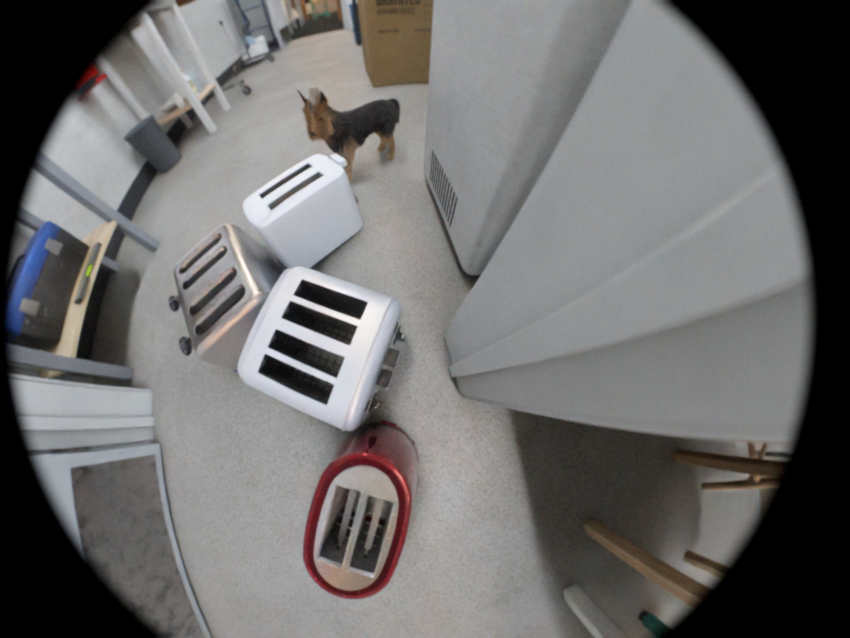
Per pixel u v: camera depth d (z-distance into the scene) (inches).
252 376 12.09
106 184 21.07
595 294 3.51
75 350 11.26
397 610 11.99
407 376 19.28
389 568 8.59
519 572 13.07
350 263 23.00
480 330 11.06
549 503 15.26
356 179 27.47
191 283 15.74
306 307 14.09
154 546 9.74
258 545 13.65
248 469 16.15
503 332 8.55
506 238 7.29
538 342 5.72
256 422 17.65
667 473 14.85
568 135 3.49
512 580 12.81
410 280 22.32
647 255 2.56
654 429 2.86
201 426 17.14
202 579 11.26
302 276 14.21
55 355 8.87
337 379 12.29
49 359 8.16
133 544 8.01
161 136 26.96
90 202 12.77
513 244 6.49
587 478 15.76
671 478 14.56
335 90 39.78
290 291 13.69
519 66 6.17
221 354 14.77
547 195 4.47
